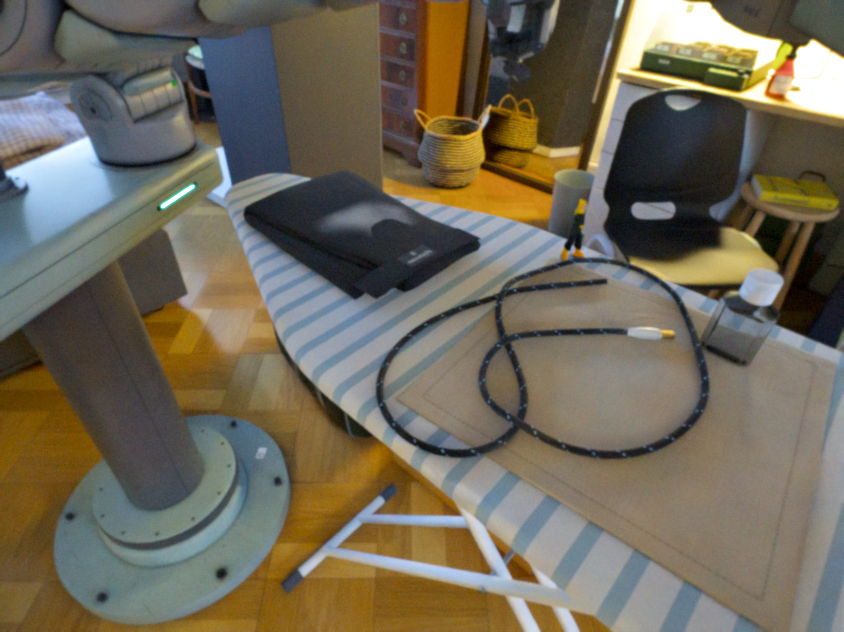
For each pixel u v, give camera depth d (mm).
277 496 1267
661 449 370
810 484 349
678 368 436
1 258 612
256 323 1860
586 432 381
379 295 478
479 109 2864
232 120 2114
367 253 528
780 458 366
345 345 453
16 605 1103
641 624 280
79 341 818
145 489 1079
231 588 1128
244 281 2065
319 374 427
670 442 369
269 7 229
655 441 369
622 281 540
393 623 1090
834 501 341
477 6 2747
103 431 951
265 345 1768
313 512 1286
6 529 1235
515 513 330
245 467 1330
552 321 483
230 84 1998
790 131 2036
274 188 700
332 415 1452
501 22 494
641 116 1475
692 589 295
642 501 337
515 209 2612
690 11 2090
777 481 351
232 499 1200
